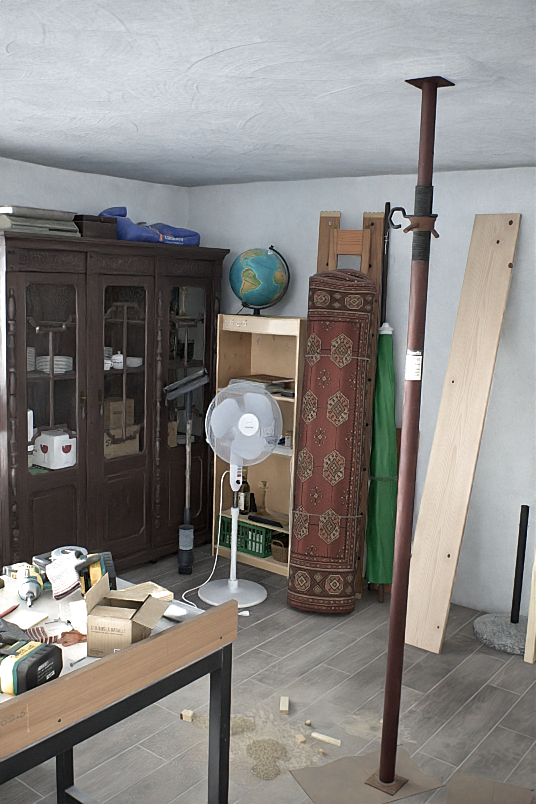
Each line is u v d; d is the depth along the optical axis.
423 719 3.257
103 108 3.009
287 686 3.501
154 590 2.013
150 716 3.213
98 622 1.698
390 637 2.723
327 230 4.564
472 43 2.096
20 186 4.393
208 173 4.694
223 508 5.189
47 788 2.716
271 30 2.050
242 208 5.179
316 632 4.066
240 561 5.063
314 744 3.053
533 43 2.072
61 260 4.145
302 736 3.086
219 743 1.921
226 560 5.089
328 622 4.193
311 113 3.019
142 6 1.904
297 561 4.274
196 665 1.807
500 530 4.289
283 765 2.911
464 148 3.606
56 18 1.989
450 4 1.805
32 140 3.785
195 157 4.086
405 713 3.301
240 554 5.020
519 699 3.439
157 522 4.930
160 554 4.973
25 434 4.094
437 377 4.435
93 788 2.729
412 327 2.554
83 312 4.305
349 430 4.233
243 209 5.175
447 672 3.672
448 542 3.924
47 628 1.847
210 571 4.884
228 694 1.923
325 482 4.227
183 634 1.764
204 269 5.039
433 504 4.009
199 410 5.595
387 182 4.507
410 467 2.617
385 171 4.404
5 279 3.875
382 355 4.456
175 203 5.375
